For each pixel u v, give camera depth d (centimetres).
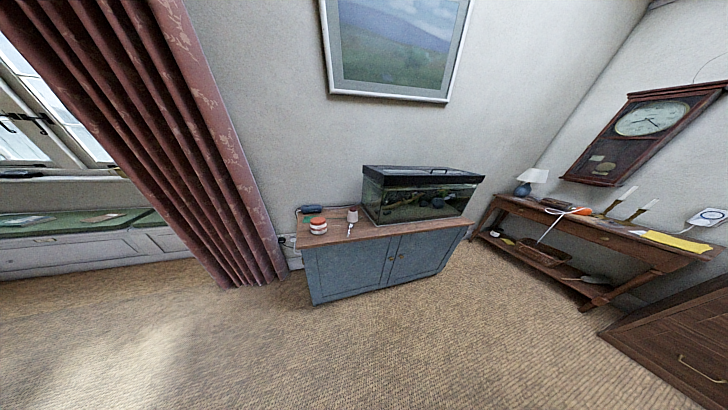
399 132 95.8
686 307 75.9
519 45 88.4
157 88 49.8
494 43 83.9
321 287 93.1
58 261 110.6
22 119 99.0
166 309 98.1
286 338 88.6
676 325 78.5
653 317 83.8
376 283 111.5
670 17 94.2
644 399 76.1
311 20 60.0
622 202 116.2
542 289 133.9
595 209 127.6
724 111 85.1
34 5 37.2
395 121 91.3
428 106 92.2
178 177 66.6
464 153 121.0
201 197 72.2
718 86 79.8
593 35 98.5
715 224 89.8
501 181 156.3
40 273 110.9
